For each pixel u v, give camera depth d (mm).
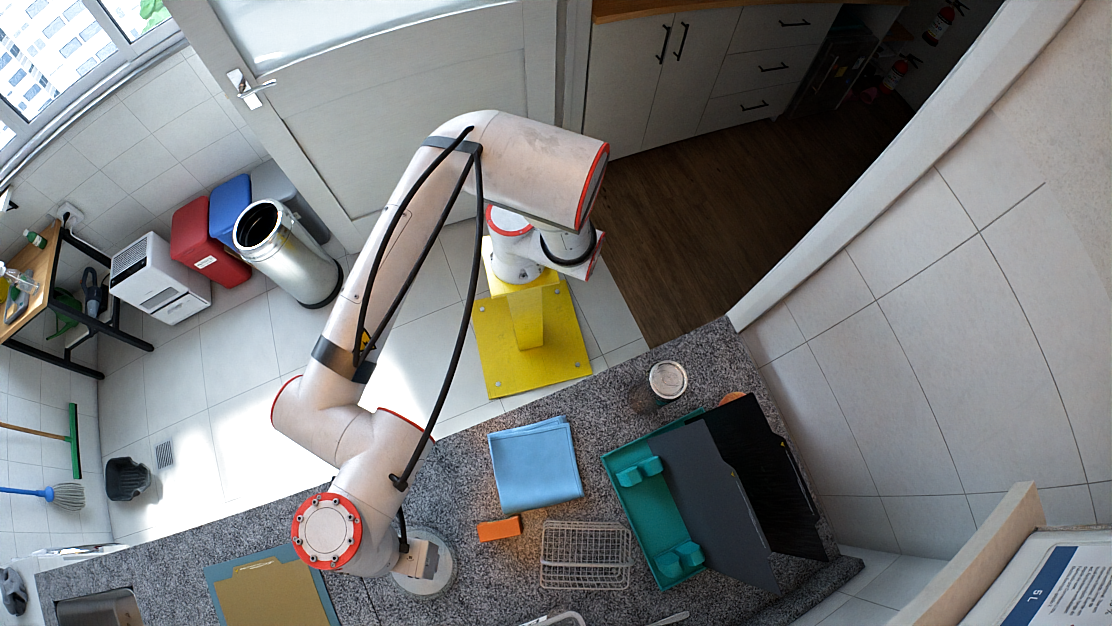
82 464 1362
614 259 1873
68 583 585
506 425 772
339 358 447
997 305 323
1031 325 284
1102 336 201
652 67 1485
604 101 1575
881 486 588
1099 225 185
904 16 2029
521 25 1099
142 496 1462
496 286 1082
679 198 1990
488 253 1114
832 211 525
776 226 1943
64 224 1145
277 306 1803
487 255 1112
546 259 919
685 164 2066
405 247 483
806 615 571
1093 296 206
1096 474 211
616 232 1921
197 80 1153
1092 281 204
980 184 302
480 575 677
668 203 1979
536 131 478
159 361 1703
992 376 347
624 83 1518
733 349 819
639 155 2082
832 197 2018
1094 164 173
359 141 1325
